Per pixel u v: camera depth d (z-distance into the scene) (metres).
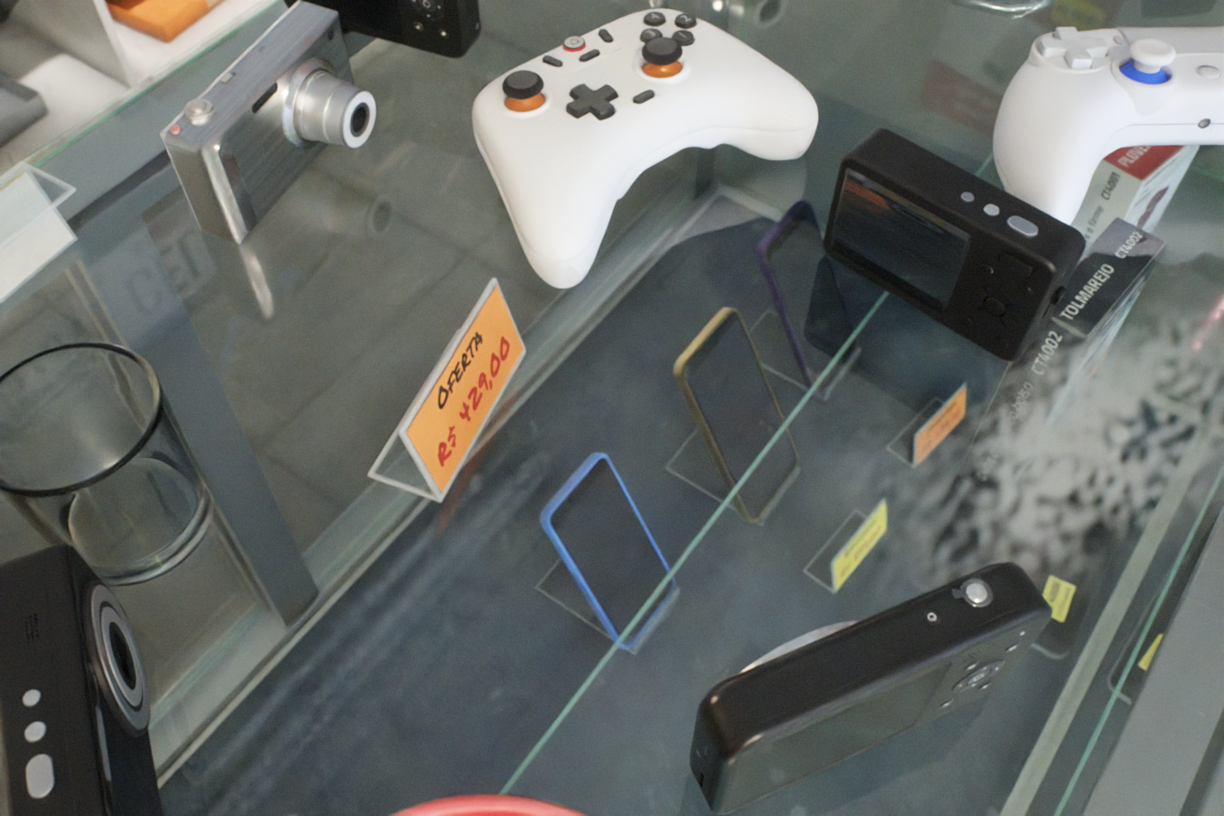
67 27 1.825
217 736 0.810
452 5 0.520
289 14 0.480
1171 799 0.348
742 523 0.909
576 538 0.781
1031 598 0.310
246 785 0.790
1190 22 0.763
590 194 0.443
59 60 1.885
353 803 0.782
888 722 0.330
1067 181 0.447
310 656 0.845
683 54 0.478
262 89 0.453
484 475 0.938
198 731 0.807
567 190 0.440
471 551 0.896
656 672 0.836
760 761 0.303
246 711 0.821
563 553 0.776
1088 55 0.463
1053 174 0.448
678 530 0.906
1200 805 0.347
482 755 0.801
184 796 0.786
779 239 0.898
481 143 0.471
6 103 1.817
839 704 0.293
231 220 0.464
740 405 0.863
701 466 0.941
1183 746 0.358
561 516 0.767
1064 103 0.454
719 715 0.294
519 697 0.826
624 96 0.461
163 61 1.882
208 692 0.826
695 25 0.493
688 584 0.878
